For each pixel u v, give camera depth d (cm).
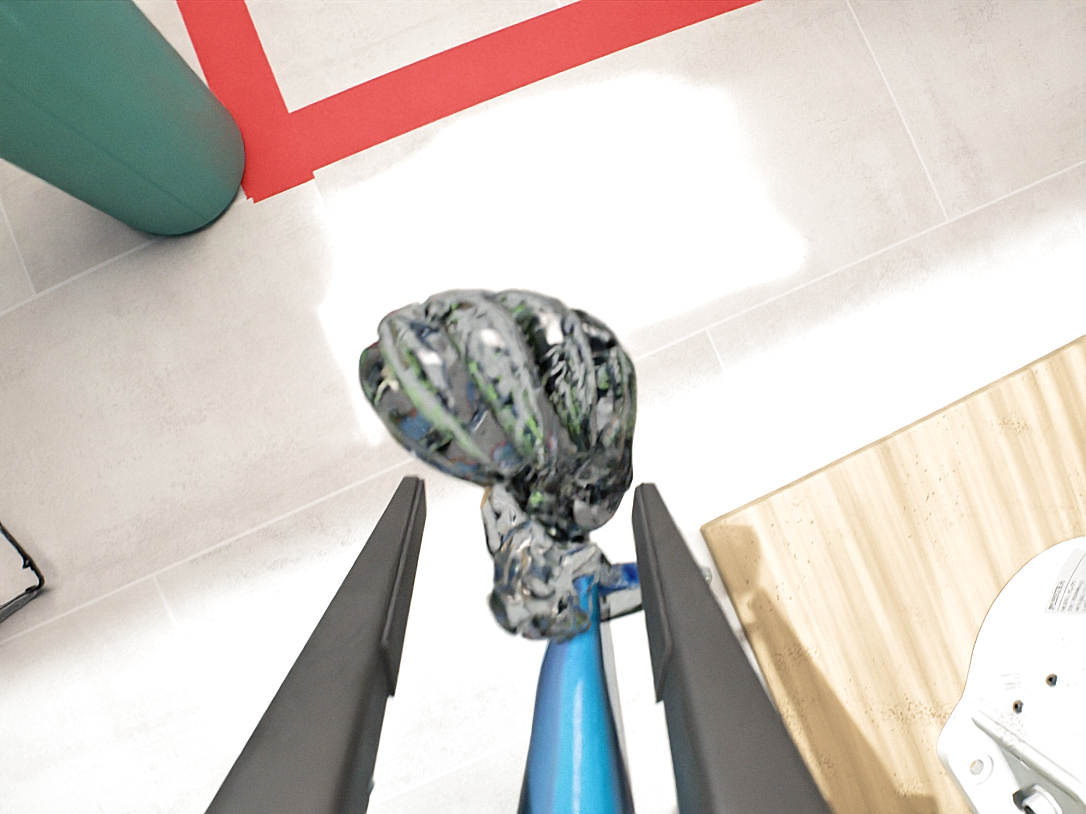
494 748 34.6
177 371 33.5
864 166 36.2
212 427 33.6
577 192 35.0
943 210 36.5
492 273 34.7
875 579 34.8
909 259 36.3
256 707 33.7
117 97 21.8
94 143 22.5
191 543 33.5
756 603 34.3
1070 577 33.2
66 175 23.7
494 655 34.6
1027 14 37.0
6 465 32.8
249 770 9.9
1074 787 27.6
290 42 34.0
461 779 34.4
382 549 14.3
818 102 36.0
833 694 34.6
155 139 25.0
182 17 33.5
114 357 33.3
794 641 34.5
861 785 34.8
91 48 19.6
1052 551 35.2
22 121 19.5
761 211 35.7
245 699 33.7
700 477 35.4
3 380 32.8
